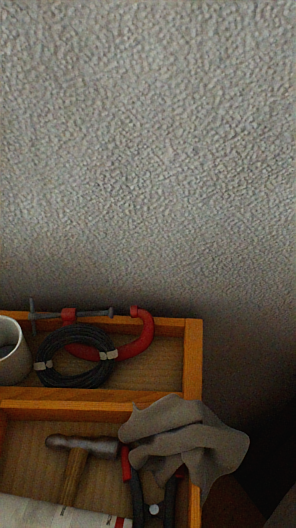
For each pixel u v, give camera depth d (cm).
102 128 61.6
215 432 76.3
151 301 96.5
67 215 75.2
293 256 83.5
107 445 78.7
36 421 82.7
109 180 69.1
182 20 50.5
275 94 57.3
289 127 61.1
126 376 93.0
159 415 77.3
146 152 65.0
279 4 49.0
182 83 56.4
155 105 58.7
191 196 71.6
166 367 94.3
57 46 53.0
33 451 80.4
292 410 120.5
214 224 76.7
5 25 51.3
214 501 158.3
